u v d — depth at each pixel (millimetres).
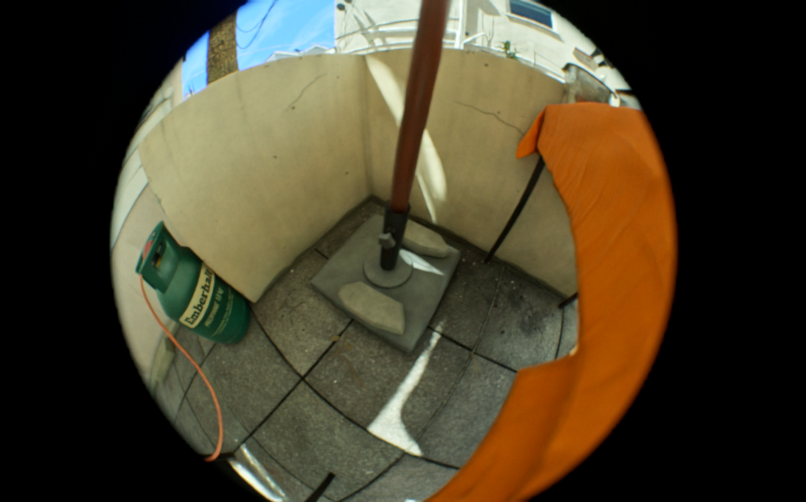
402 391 476
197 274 320
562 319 585
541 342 532
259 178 461
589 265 54
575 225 84
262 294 672
